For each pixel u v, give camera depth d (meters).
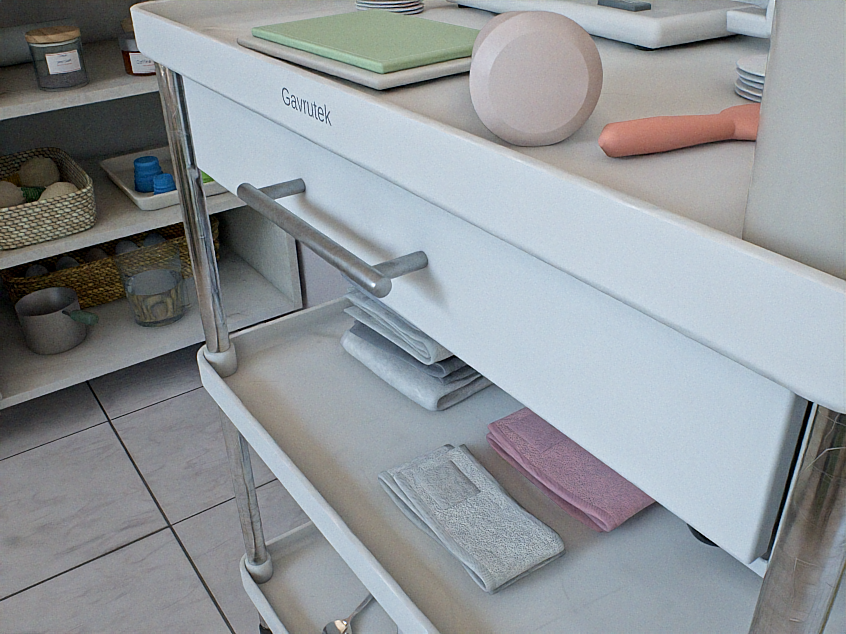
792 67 0.214
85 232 1.331
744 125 0.345
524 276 0.328
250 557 0.873
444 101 0.418
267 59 0.416
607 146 0.326
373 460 0.642
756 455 0.255
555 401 0.337
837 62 0.201
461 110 0.403
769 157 0.231
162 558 1.174
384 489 0.608
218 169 0.601
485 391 0.721
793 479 0.235
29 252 1.272
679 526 0.571
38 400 1.528
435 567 0.544
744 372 0.249
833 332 0.193
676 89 0.430
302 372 0.754
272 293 1.634
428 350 0.656
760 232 0.241
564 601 0.516
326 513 0.562
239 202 1.454
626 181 0.312
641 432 0.298
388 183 0.397
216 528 1.225
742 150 0.341
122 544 1.199
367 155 0.357
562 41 0.327
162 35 0.541
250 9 0.653
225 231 1.823
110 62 1.407
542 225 0.272
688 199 0.295
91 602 1.104
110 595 1.115
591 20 0.534
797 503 0.232
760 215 0.240
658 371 0.281
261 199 0.451
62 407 1.506
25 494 1.298
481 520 0.560
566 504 0.588
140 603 1.102
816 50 0.205
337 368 0.758
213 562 1.166
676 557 0.546
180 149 0.640
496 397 0.712
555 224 0.266
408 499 0.585
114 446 1.403
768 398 0.244
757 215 0.242
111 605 1.100
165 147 1.625
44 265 1.683
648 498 0.572
